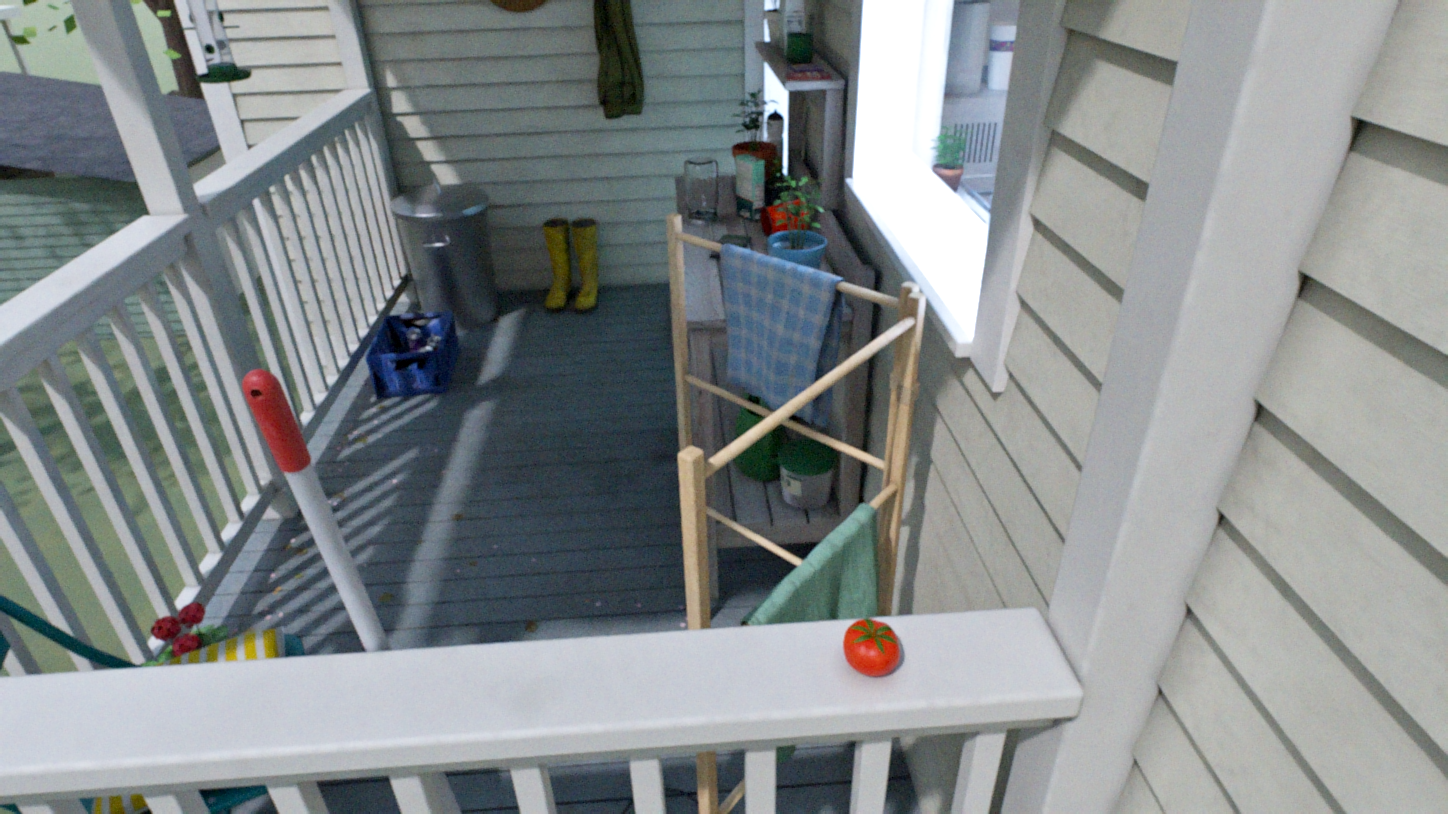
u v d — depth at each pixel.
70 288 1.808
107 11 1.987
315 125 3.100
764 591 2.402
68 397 1.812
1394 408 0.564
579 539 2.617
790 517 2.265
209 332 2.410
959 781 1.009
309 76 3.738
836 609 1.416
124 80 2.064
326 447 3.099
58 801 0.900
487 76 3.784
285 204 2.914
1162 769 0.865
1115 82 0.890
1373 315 0.583
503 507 2.765
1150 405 0.699
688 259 2.248
